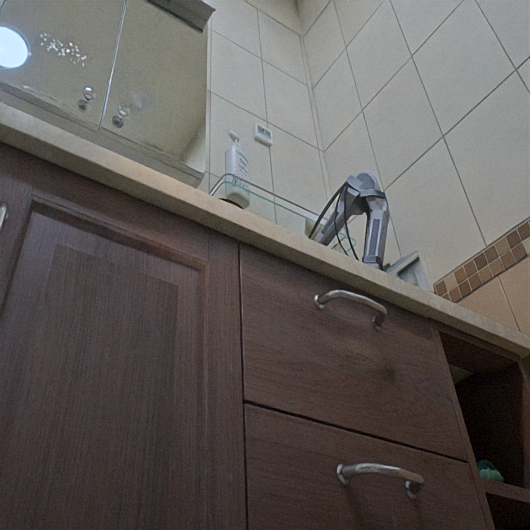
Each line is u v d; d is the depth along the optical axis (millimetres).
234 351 681
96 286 624
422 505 711
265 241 811
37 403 517
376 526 652
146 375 596
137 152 1266
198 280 724
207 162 1594
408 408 801
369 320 866
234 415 629
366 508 659
